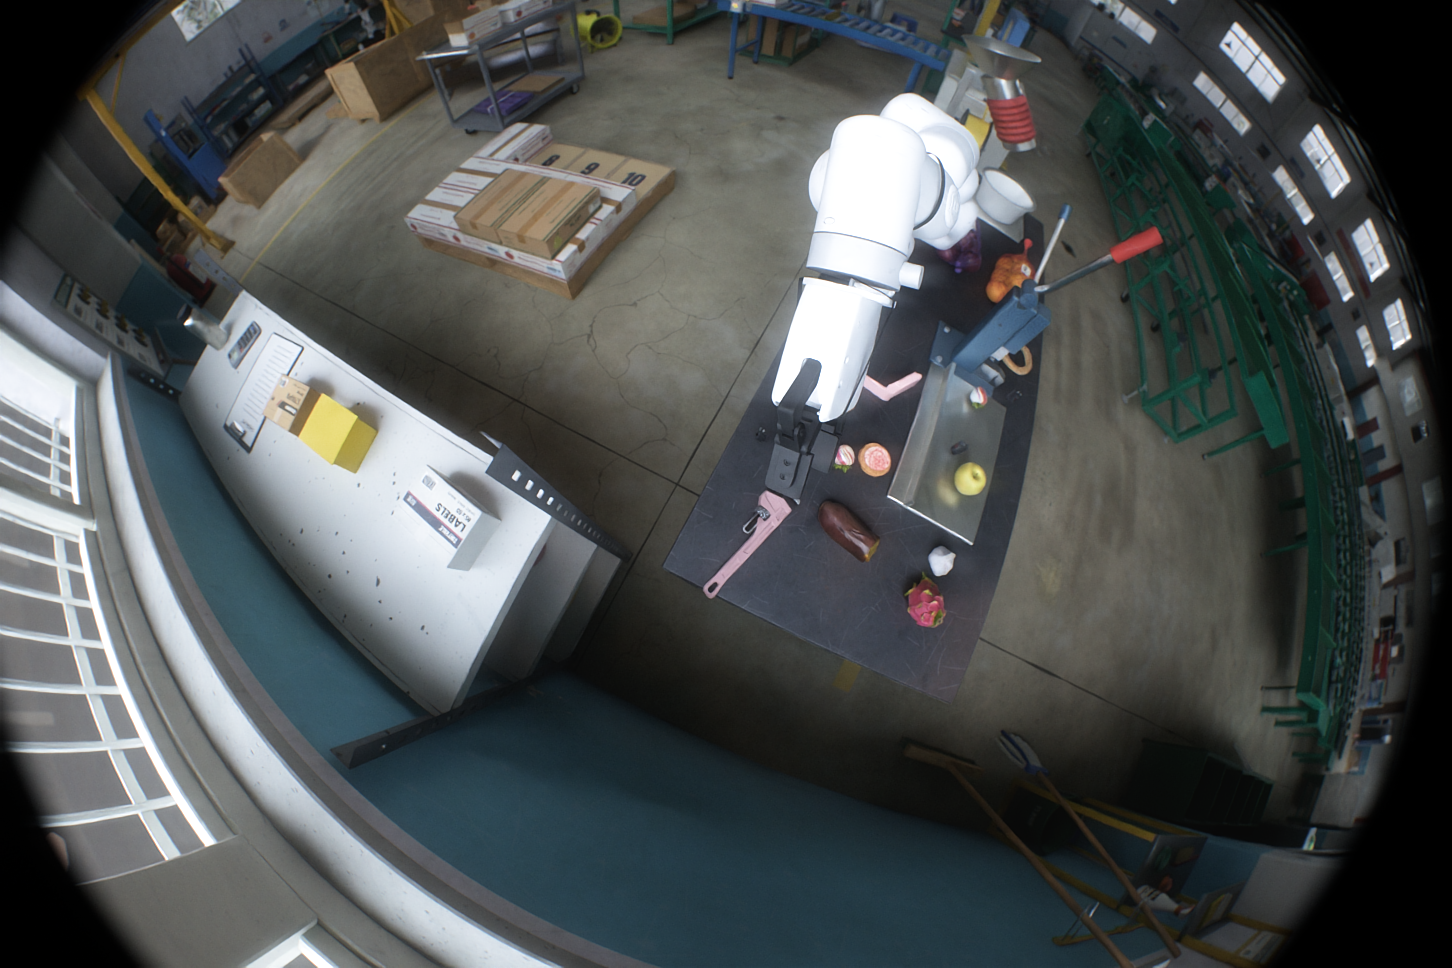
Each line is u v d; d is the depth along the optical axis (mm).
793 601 828
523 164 1877
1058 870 848
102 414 365
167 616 295
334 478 717
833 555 853
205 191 2124
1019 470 921
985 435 926
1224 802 841
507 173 1690
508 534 709
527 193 1643
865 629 817
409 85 2452
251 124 2895
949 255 1037
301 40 2562
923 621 747
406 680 630
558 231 1593
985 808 1013
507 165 1877
